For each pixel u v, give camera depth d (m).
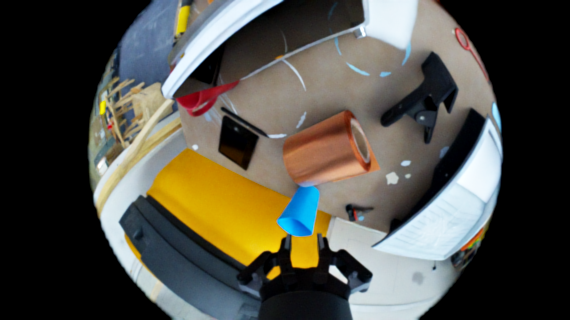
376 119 0.236
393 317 0.723
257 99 0.290
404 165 0.259
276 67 0.244
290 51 0.180
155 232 0.316
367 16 0.122
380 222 0.365
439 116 0.189
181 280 0.257
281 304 0.081
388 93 0.207
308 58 0.220
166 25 1.016
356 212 0.347
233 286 0.325
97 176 2.452
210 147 0.427
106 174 0.659
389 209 0.331
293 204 0.323
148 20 0.971
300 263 0.507
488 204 0.166
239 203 0.473
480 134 0.115
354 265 0.143
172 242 0.323
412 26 0.136
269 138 0.333
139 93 1.286
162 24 1.012
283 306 0.079
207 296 0.264
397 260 1.252
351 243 1.379
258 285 0.127
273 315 0.072
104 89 1.518
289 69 0.239
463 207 0.211
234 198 0.477
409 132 0.225
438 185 0.204
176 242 0.328
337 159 0.197
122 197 0.796
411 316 0.623
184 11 0.189
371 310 0.843
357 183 0.320
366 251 1.326
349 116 0.213
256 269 0.144
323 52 0.208
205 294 0.265
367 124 0.246
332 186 0.349
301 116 0.280
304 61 0.224
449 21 0.088
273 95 0.275
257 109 0.302
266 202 0.519
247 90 0.286
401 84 0.192
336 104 0.247
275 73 0.250
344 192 0.347
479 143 0.119
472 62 0.104
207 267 0.323
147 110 1.307
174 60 0.121
